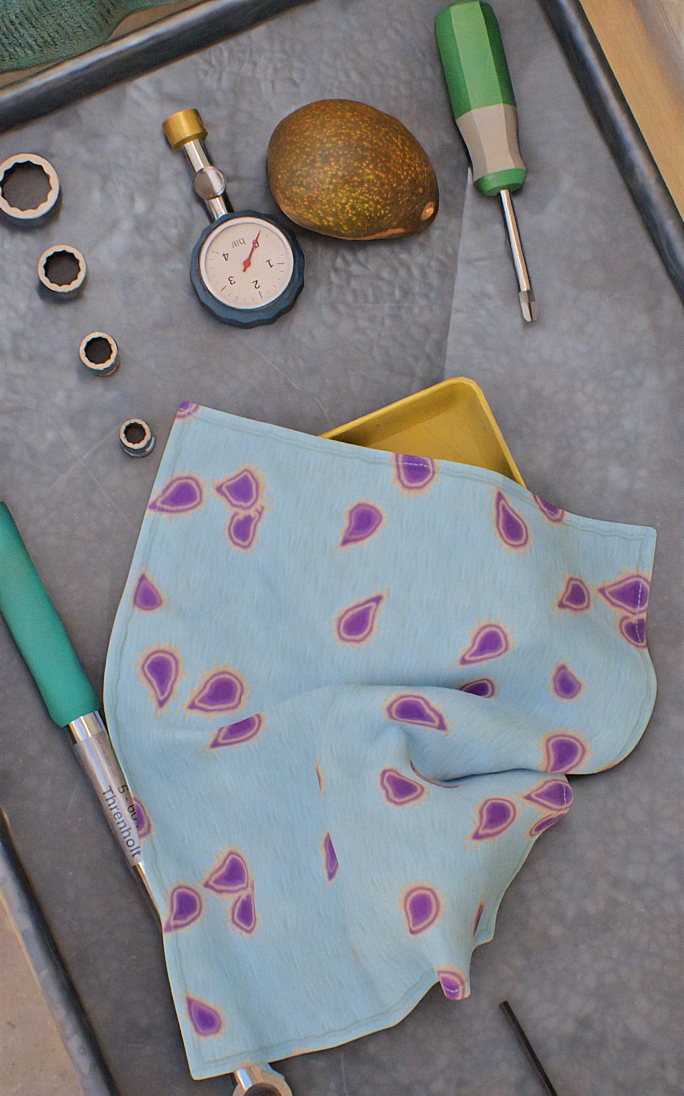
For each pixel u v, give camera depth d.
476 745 1.430
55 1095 2.284
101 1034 1.461
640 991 1.463
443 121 1.521
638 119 1.638
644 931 1.467
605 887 1.470
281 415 1.501
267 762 1.462
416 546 1.456
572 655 1.440
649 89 1.576
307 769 1.464
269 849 1.453
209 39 1.520
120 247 1.513
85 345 1.475
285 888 1.447
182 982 1.438
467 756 1.434
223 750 1.455
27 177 1.494
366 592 1.457
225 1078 1.458
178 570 1.490
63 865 1.472
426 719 1.429
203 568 1.490
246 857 1.458
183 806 1.474
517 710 1.459
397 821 1.388
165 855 1.455
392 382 1.503
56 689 1.458
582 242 1.512
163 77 1.524
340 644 1.455
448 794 1.406
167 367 1.505
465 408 1.496
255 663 1.477
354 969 1.439
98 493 1.496
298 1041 1.456
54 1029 2.290
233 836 1.465
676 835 1.473
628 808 1.475
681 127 1.539
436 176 1.517
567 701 1.459
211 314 1.508
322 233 1.472
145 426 1.470
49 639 1.461
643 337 1.506
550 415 1.501
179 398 1.503
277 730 1.457
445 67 1.506
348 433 1.479
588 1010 1.462
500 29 1.527
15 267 1.512
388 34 1.527
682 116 1.525
